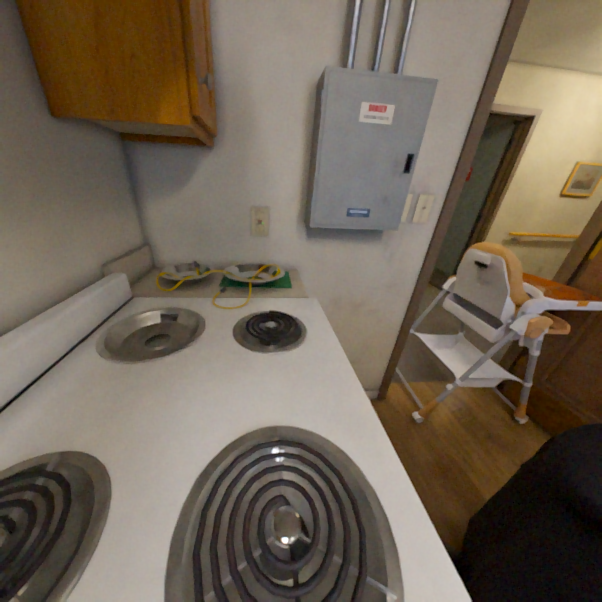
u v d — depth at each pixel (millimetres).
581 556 414
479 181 2742
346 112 690
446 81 761
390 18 678
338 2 653
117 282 613
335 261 1023
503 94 2119
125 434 315
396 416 1372
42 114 470
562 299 1023
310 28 672
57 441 301
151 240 908
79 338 483
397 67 706
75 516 253
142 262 846
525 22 1562
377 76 659
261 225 915
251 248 961
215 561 200
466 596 198
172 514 240
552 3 1396
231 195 861
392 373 1379
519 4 679
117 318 583
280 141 796
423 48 716
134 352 514
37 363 390
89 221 606
